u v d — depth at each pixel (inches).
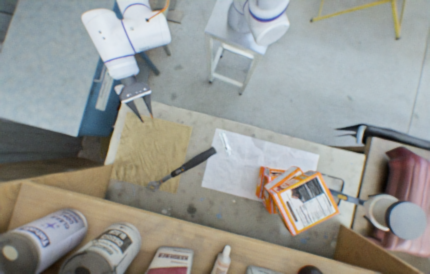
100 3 36.28
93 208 18.09
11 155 47.18
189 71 71.27
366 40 71.89
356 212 36.37
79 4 36.26
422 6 72.48
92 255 13.13
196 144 34.80
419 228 20.58
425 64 71.58
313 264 17.94
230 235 18.09
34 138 51.78
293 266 17.93
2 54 35.85
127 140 34.74
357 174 34.66
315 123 70.62
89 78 35.71
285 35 71.90
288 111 70.77
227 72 71.29
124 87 24.72
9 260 13.20
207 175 34.56
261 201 34.40
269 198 27.49
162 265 15.15
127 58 23.23
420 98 71.07
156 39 23.33
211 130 34.90
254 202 34.42
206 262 17.92
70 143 64.76
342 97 71.03
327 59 71.58
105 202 18.20
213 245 17.98
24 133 48.67
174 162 34.61
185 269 15.02
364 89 71.16
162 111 35.02
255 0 24.92
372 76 71.36
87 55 35.88
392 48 71.79
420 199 30.19
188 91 70.97
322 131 70.51
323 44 71.80
